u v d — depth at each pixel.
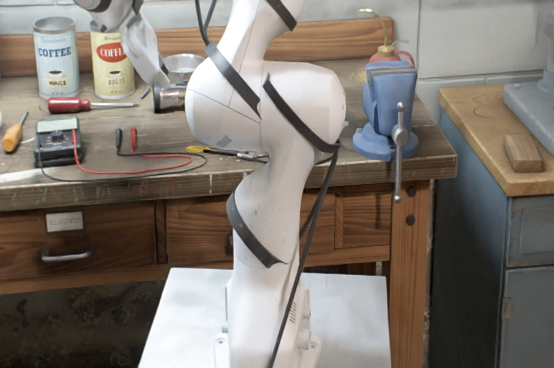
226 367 1.472
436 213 2.693
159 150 2.017
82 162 1.967
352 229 2.057
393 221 2.061
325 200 2.010
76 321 2.673
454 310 2.562
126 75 2.283
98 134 2.095
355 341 1.547
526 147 2.167
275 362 1.404
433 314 2.774
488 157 2.201
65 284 2.005
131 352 2.726
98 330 2.692
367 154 1.974
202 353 1.522
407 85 1.910
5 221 1.927
